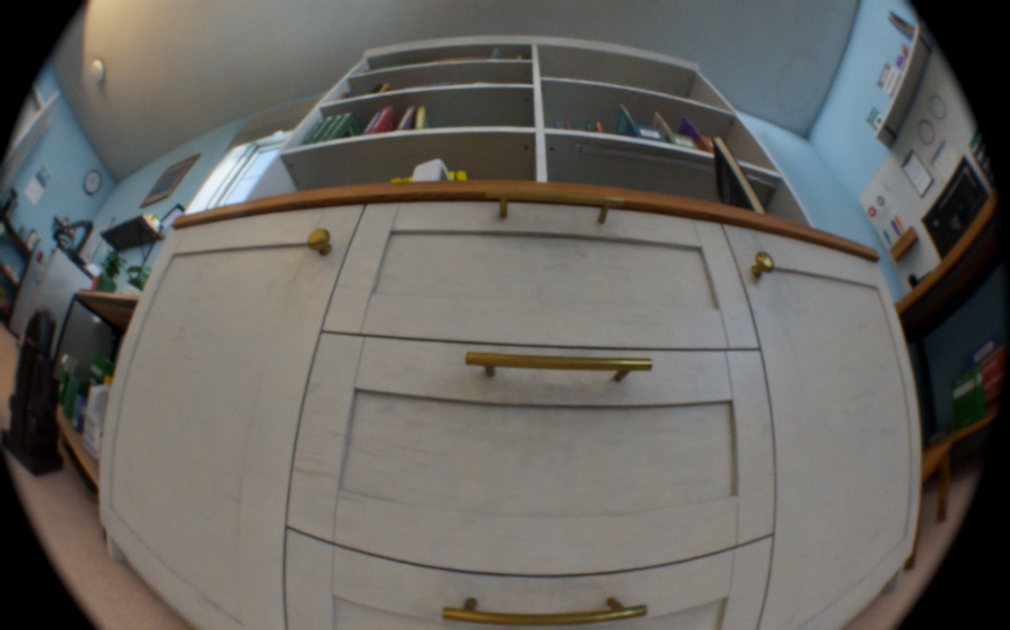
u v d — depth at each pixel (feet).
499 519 0.844
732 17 3.224
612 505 0.864
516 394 1.031
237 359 1.132
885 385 0.875
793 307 1.156
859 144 3.094
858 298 1.154
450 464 0.953
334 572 0.737
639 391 1.014
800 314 1.136
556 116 3.535
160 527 0.696
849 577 0.431
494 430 1.003
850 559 0.490
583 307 1.171
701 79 3.538
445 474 0.938
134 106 4.021
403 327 1.157
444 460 0.959
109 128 4.096
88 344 2.058
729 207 1.361
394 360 1.098
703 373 1.025
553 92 3.243
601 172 2.823
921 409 1.664
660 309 1.155
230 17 3.259
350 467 0.943
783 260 1.257
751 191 1.512
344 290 1.242
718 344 1.073
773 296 1.160
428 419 1.024
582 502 0.878
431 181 1.458
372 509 0.856
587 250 1.324
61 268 1.444
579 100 3.294
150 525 0.682
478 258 1.320
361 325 1.166
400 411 1.038
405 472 0.940
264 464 0.905
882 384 0.883
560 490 0.901
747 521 0.742
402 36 4.643
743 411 0.941
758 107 4.764
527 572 0.756
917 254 2.036
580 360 0.927
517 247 1.340
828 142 4.075
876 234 3.162
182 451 0.911
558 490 0.902
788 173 3.967
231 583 0.654
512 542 0.807
